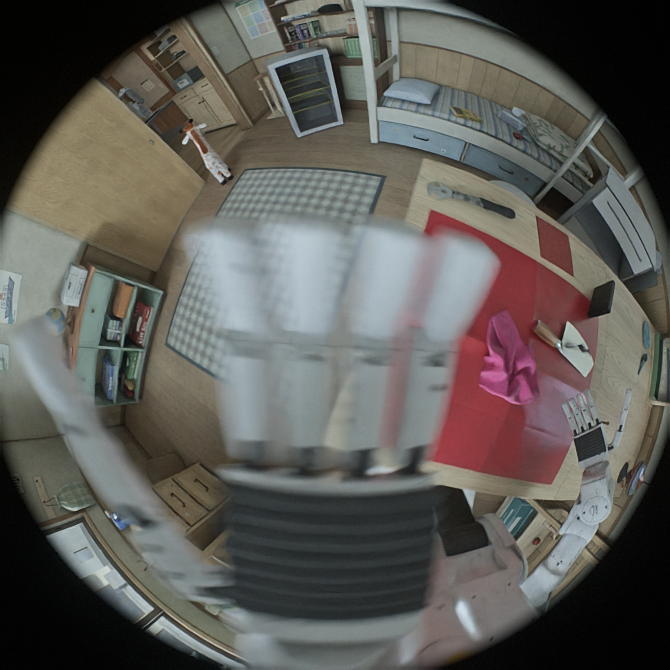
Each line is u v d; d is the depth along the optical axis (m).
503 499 0.857
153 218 1.308
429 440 0.064
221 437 1.285
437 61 0.627
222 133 1.806
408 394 0.064
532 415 0.332
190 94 1.068
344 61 0.829
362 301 0.052
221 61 0.690
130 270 1.322
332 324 0.057
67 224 0.548
